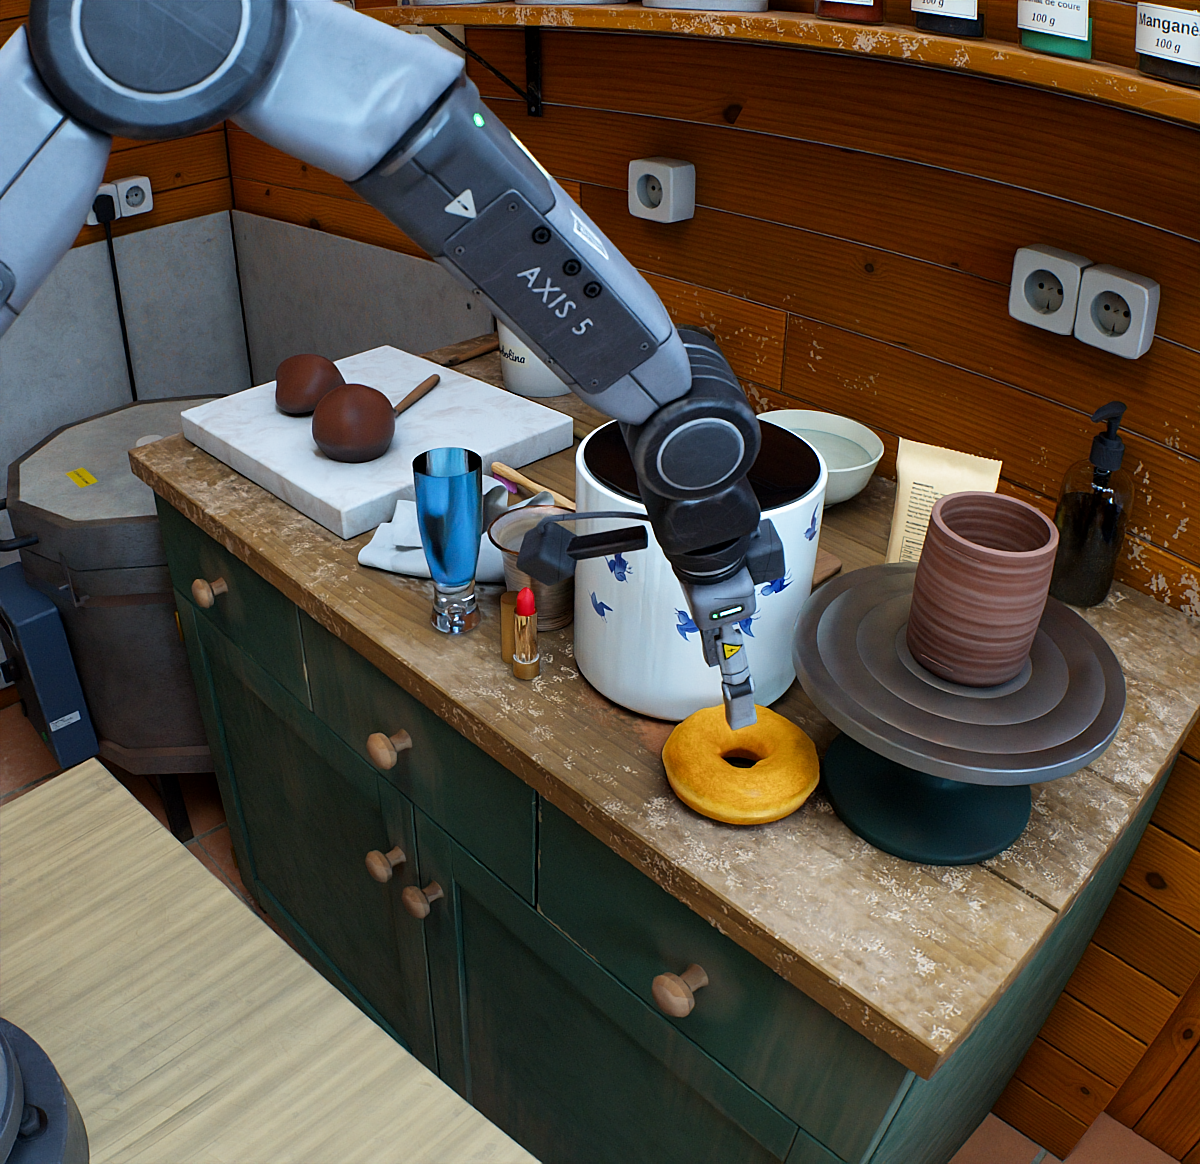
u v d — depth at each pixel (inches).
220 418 46.69
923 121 34.00
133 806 33.35
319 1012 26.38
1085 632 24.41
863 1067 22.75
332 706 40.51
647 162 43.65
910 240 36.60
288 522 40.96
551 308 15.77
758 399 45.82
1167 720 27.55
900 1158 28.97
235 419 46.47
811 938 22.78
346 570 37.67
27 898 29.99
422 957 43.05
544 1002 35.92
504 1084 42.05
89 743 65.26
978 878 23.63
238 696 50.30
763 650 28.10
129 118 11.82
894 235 37.09
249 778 53.97
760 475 27.26
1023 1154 44.94
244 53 11.89
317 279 71.00
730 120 40.99
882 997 21.12
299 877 53.59
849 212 38.30
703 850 25.44
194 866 31.02
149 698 62.75
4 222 12.15
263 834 55.88
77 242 72.05
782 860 24.91
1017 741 21.29
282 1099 24.14
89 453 64.85
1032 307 32.13
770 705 29.97
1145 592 33.44
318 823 47.84
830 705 23.00
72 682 62.76
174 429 67.04
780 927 23.16
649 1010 29.84
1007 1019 29.90
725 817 25.50
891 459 41.20
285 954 28.07
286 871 55.09
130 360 76.46
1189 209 26.98
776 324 43.44
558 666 32.23
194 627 51.11
